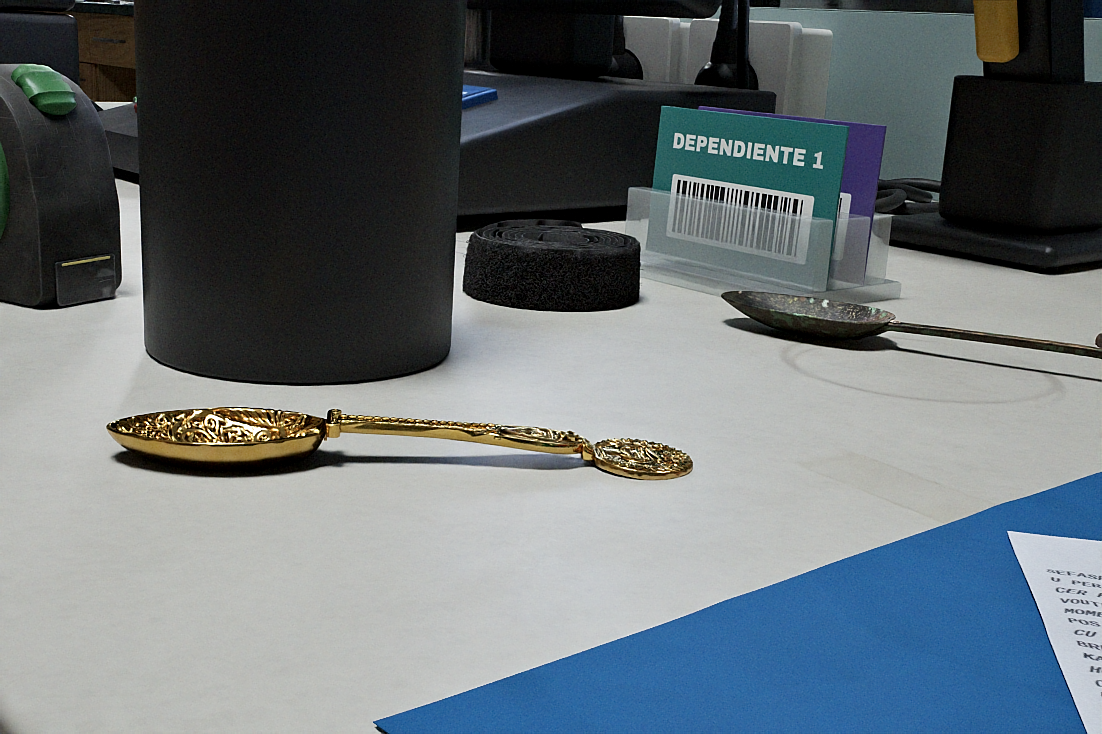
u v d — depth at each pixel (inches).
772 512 10.04
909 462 11.42
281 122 12.10
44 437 10.85
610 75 34.78
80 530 8.99
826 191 17.62
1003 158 22.50
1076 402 13.68
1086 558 9.26
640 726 6.80
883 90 31.52
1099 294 19.92
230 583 8.29
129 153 26.26
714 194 19.09
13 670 7.07
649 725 6.82
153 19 12.37
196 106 12.22
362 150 12.37
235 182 12.27
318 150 12.22
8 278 15.38
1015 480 11.09
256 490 9.92
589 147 23.90
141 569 8.42
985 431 12.47
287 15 11.87
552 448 10.68
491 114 23.66
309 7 11.88
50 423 11.22
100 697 6.85
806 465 11.19
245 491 9.88
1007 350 15.88
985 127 22.68
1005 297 19.27
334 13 11.95
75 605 7.87
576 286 16.65
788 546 9.38
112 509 9.39
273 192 12.26
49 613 7.75
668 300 17.75
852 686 7.32
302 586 8.30
